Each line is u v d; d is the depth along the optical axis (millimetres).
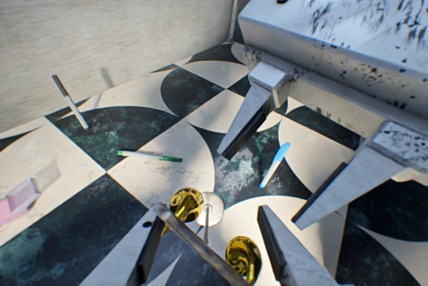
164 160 399
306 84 83
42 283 247
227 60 799
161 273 269
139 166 387
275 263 65
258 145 472
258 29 84
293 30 72
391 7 60
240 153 446
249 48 100
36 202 314
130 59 645
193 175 388
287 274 60
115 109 498
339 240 333
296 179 414
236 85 663
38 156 374
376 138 63
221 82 665
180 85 618
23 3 384
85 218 307
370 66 59
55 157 377
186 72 683
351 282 291
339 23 65
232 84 665
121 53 607
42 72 465
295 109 605
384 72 57
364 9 63
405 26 56
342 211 374
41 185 335
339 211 373
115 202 331
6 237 276
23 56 423
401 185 439
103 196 335
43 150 385
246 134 91
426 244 348
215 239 309
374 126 73
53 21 435
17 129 413
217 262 70
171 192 356
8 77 420
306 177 421
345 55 62
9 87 430
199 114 527
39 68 457
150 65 727
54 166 363
